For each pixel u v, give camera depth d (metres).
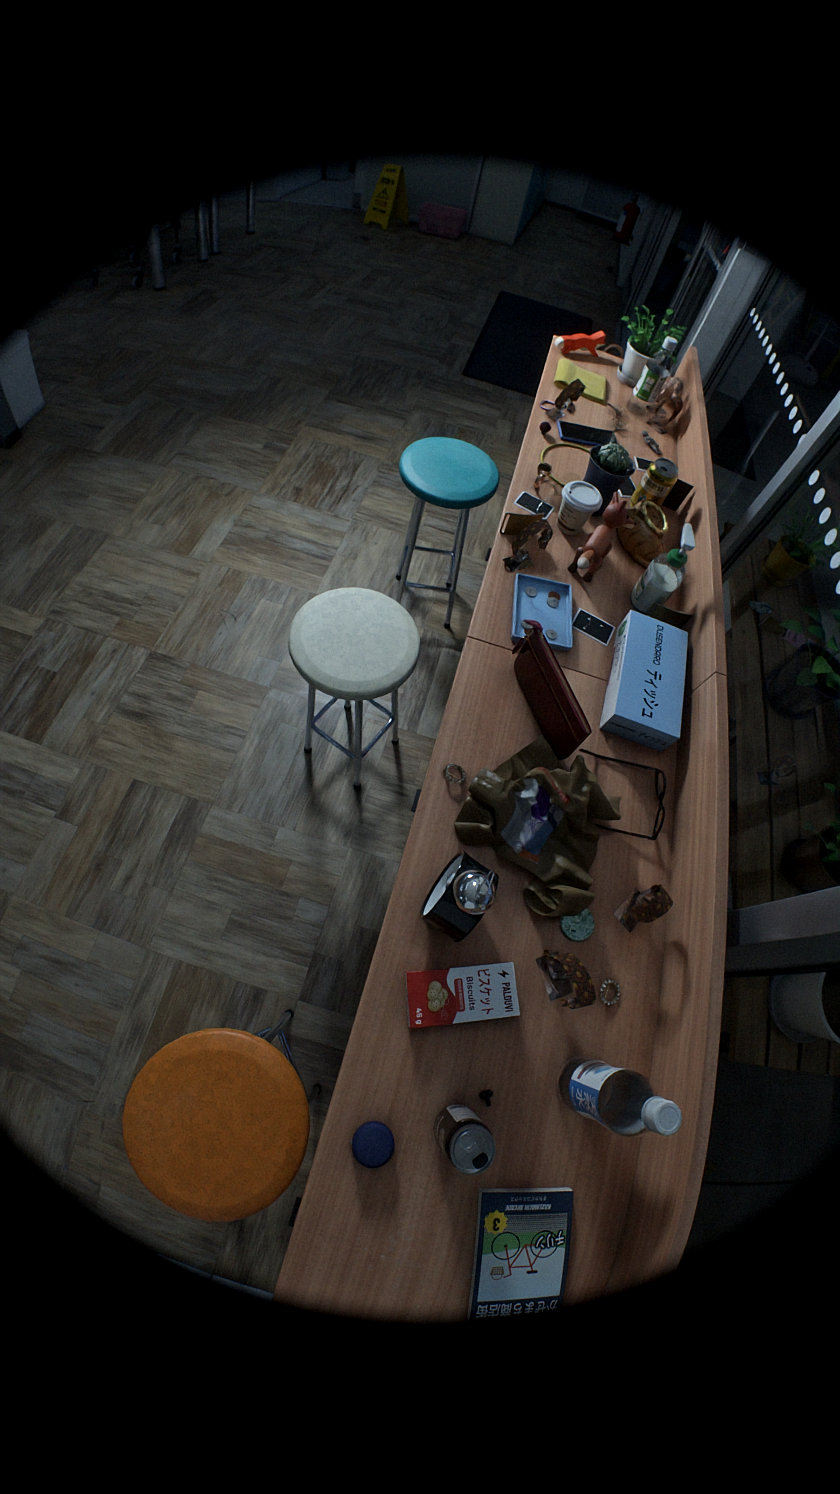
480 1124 0.498
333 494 2.238
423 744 1.779
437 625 2.012
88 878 1.419
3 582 1.791
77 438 2.181
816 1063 0.919
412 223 4.012
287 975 1.404
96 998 1.290
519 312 3.362
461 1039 0.615
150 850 1.485
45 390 2.318
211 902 1.453
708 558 0.927
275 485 2.211
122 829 1.496
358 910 1.511
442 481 1.449
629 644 0.862
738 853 1.116
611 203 4.718
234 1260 1.063
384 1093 0.576
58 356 2.467
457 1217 0.526
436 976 0.623
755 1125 1.392
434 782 0.756
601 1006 0.656
